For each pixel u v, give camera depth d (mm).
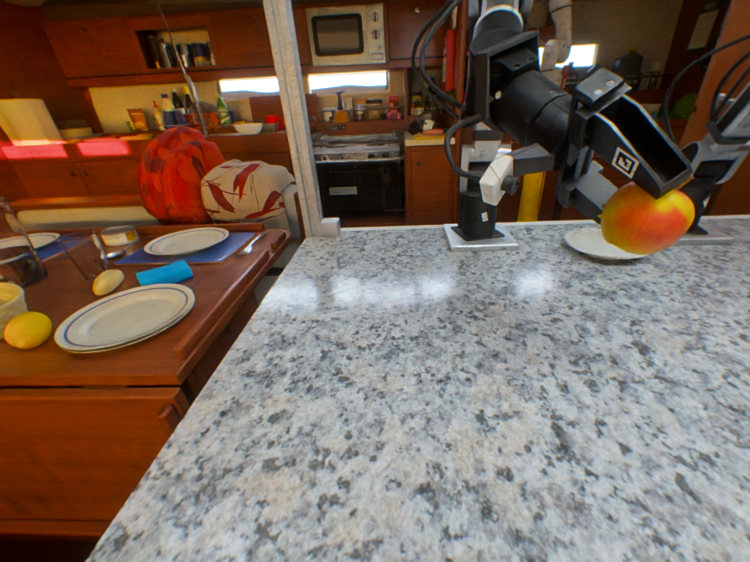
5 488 631
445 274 605
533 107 312
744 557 227
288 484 285
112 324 596
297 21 2108
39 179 2025
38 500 650
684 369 378
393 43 2149
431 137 1818
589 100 243
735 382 359
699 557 228
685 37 2220
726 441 300
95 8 2160
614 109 254
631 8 2263
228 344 729
